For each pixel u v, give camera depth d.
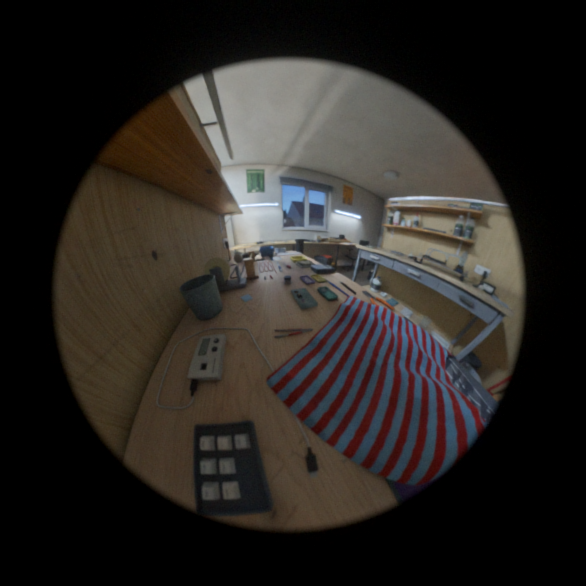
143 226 0.114
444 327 0.629
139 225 0.103
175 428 0.052
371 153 0.817
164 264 0.200
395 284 1.341
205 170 0.146
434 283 0.513
